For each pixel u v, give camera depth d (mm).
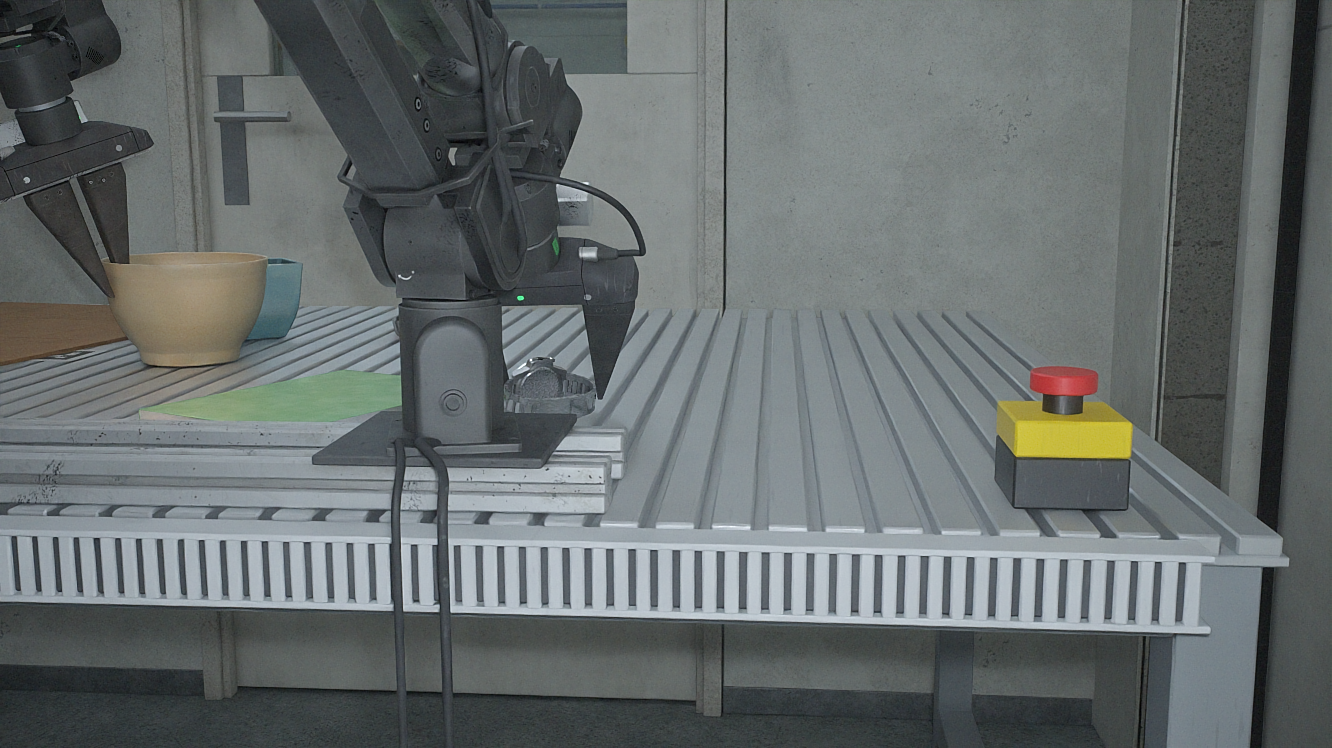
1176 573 717
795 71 2173
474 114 844
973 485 854
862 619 736
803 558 734
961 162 2173
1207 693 767
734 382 1309
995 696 2315
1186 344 1945
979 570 726
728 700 2359
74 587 775
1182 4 1883
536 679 2417
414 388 782
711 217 2204
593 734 2279
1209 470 1972
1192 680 767
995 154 2167
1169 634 764
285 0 633
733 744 2239
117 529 770
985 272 2199
